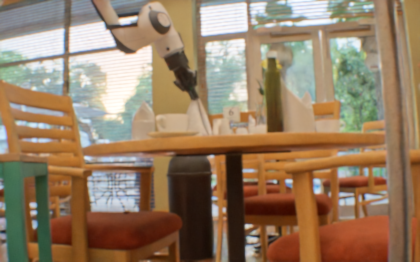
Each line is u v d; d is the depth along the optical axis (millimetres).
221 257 2885
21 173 767
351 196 3685
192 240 2812
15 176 755
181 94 4721
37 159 953
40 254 1076
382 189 3291
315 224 865
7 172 752
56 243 1285
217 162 2709
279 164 2321
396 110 415
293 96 1213
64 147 1672
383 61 424
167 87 4767
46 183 1094
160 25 1306
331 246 888
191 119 1417
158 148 1042
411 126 4276
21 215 752
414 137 4251
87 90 5275
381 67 428
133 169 1701
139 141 1068
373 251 812
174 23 4791
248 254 2942
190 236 2813
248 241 3433
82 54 5183
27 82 5513
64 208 5540
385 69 422
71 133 1725
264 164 2336
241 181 1478
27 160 831
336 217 1879
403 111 415
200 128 1405
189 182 2835
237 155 1483
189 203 2826
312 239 860
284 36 4657
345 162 787
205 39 4904
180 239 2829
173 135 1141
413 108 4224
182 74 1423
